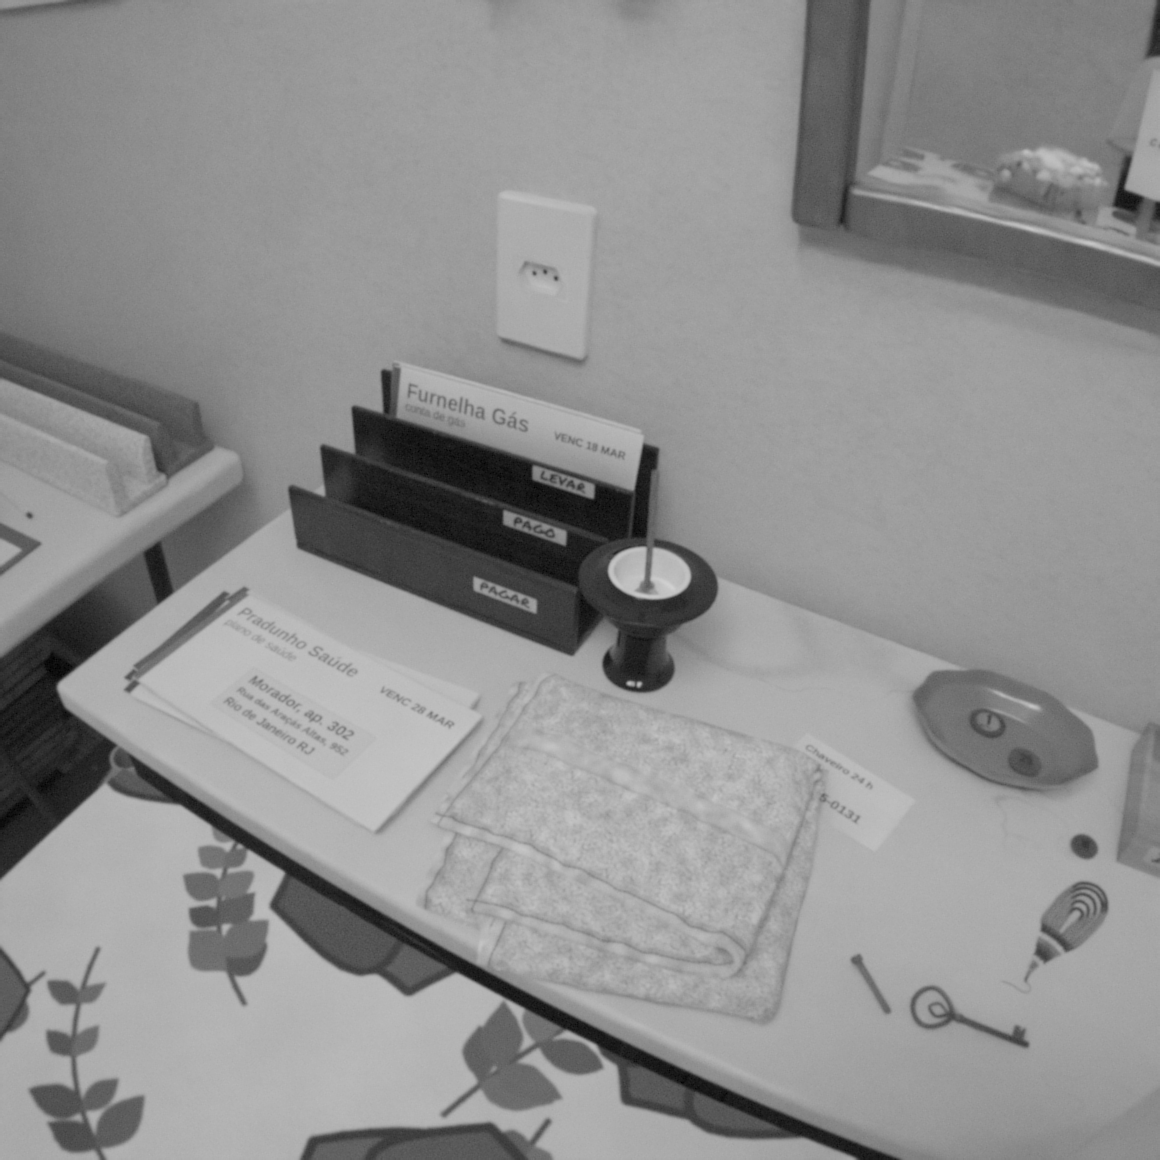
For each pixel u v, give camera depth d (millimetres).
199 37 730
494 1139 336
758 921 475
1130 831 539
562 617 652
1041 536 627
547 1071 362
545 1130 341
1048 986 475
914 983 479
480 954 469
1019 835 562
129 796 453
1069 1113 411
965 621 693
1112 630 635
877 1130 412
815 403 661
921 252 567
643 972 466
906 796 585
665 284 666
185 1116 326
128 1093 329
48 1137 306
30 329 1105
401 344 814
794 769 555
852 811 574
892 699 655
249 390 946
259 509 1046
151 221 885
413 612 696
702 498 751
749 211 607
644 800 537
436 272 755
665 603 594
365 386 862
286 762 561
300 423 934
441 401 749
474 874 515
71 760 1365
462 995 387
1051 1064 436
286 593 703
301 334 867
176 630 662
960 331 582
